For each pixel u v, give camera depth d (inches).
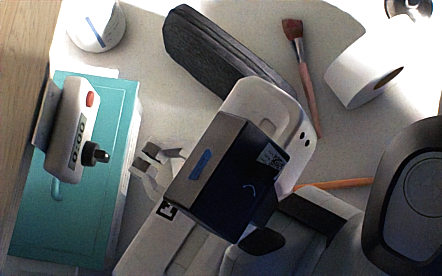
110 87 43.13
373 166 45.03
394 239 19.94
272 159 19.48
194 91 46.58
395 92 46.00
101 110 42.77
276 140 23.92
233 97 25.39
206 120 46.13
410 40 41.23
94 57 47.38
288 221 21.82
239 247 20.90
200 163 19.01
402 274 20.01
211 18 47.61
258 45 47.07
